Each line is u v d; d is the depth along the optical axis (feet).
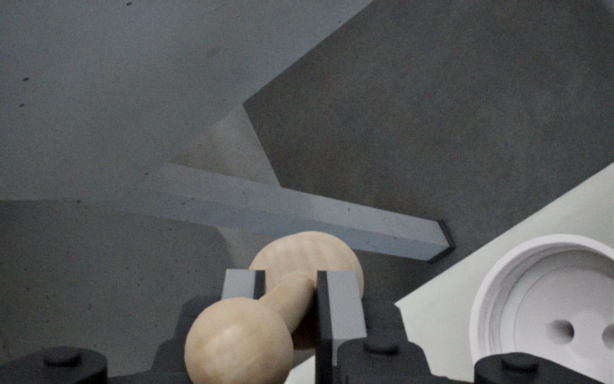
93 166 2.626
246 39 2.427
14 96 2.200
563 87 4.195
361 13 4.653
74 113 2.367
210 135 4.557
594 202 1.591
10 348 3.099
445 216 4.388
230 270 0.684
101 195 2.792
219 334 0.439
